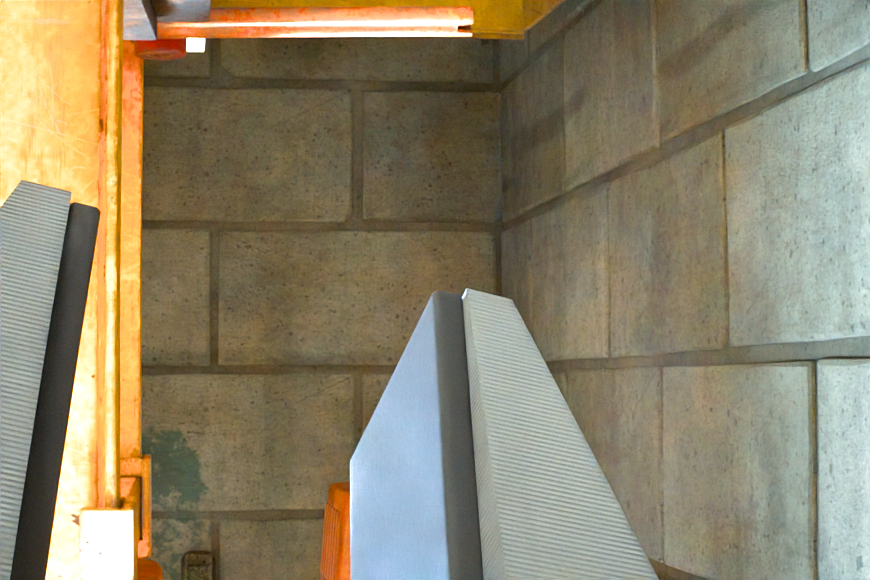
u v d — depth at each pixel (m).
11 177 0.698
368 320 2.447
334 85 2.465
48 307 0.095
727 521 1.457
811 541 1.265
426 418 0.105
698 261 1.544
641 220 1.735
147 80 2.427
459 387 0.104
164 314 2.405
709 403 1.509
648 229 1.710
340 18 1.062
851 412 1.186
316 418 2.428
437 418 0.102
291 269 2.435
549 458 0.100
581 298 1.992
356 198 2.460
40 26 0.703
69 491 0.693
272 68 2.449
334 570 2.000
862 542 1.163
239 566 2.399
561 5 2.095
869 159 1.157
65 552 0.692
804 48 1.287
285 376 2.425
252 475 2.410
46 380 0.093
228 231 2.427
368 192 2.458
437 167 2.475
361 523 0.113
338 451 2.430
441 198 2.473
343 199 2.452
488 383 0.103
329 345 2.437
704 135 1.543
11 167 0.698
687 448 1.574
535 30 2.246
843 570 1.196
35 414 0.091
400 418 0.110
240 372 2.421
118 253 0.681
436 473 0.100
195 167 2.424
